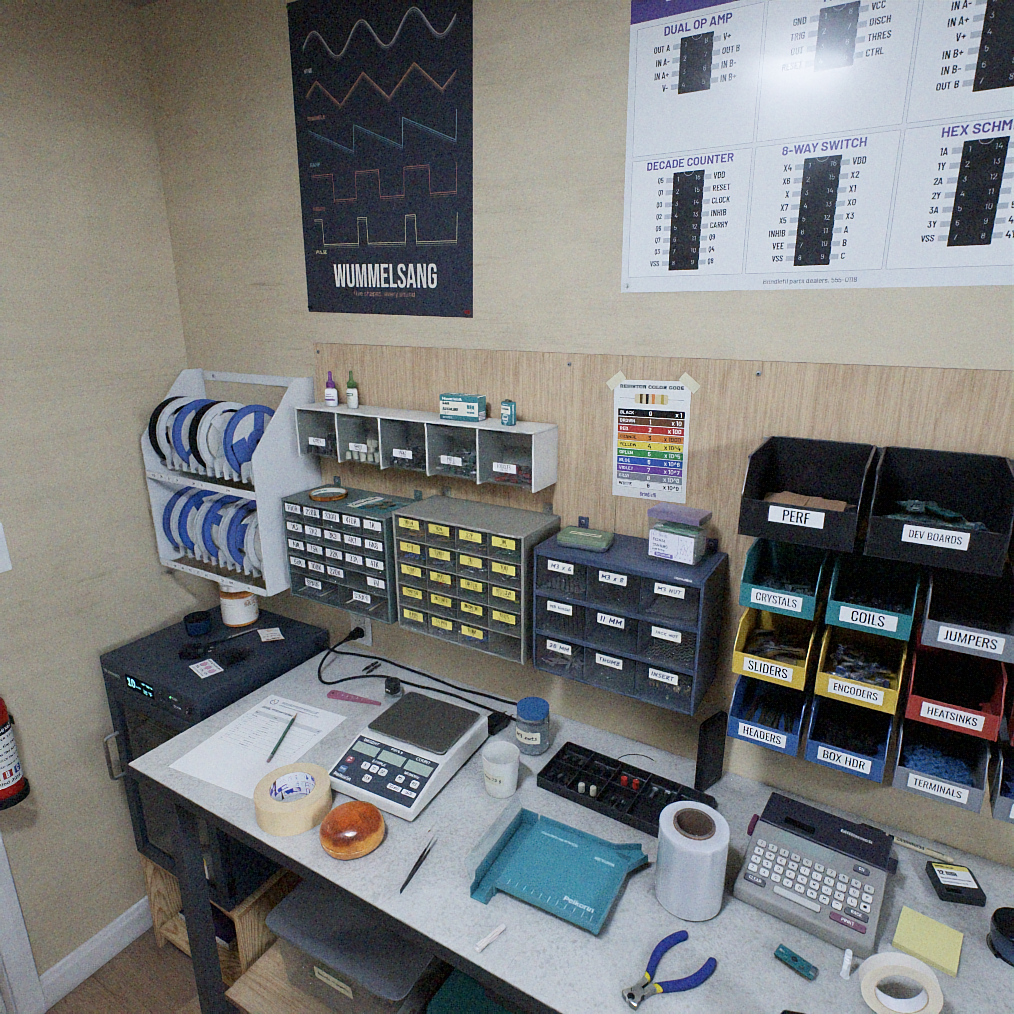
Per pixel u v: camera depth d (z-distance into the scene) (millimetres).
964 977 916
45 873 1734
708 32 1025
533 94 1186
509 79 1201
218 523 1718
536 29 1155
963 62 885
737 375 1115
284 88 1459
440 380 1425
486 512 1376
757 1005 879
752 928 986
